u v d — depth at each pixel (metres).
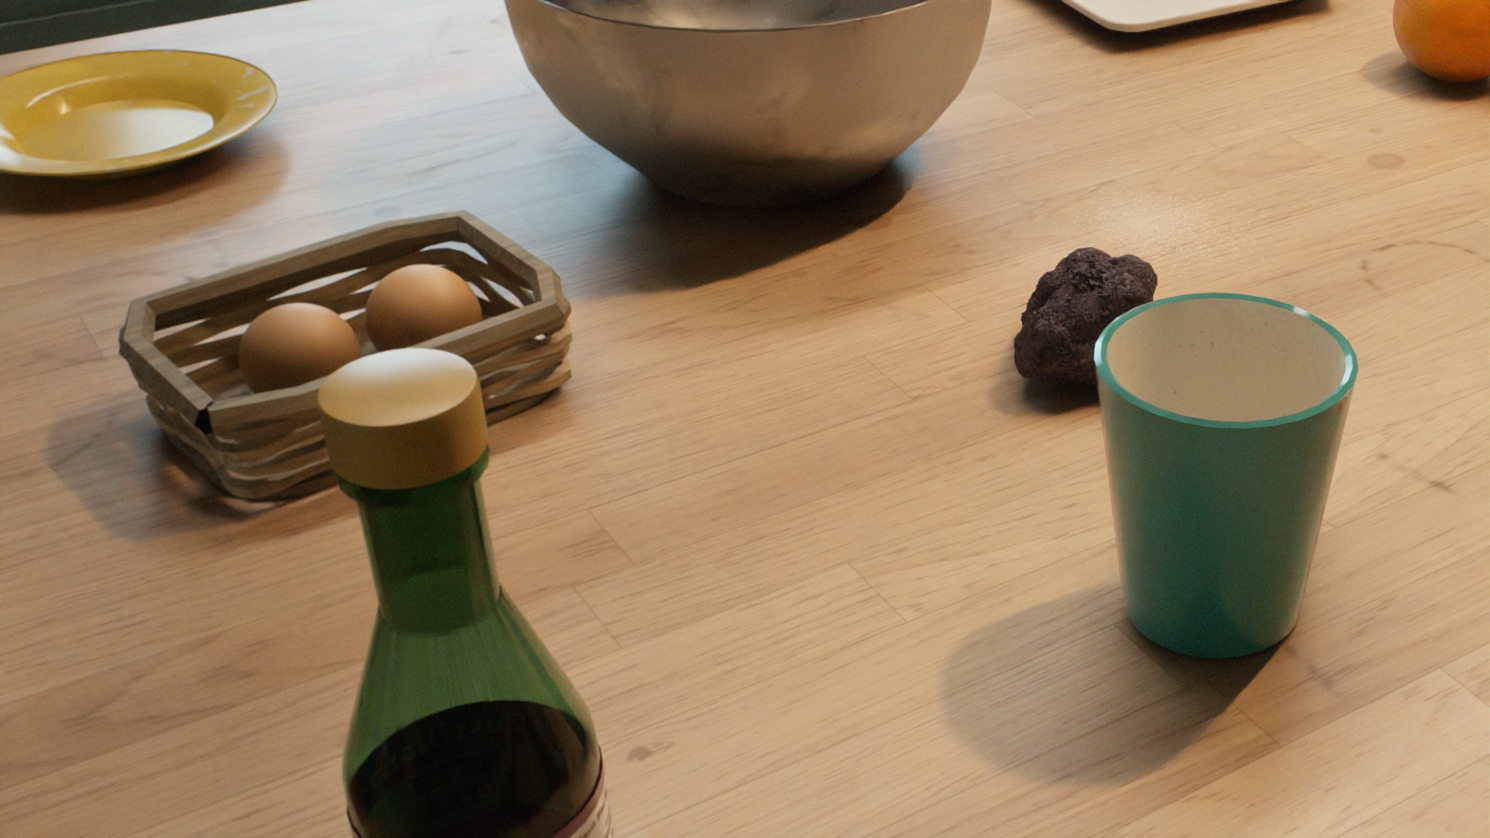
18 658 0.659
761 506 0.752
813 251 0.925
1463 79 1.119
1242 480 0.637
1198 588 0.667
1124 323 0.675
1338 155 1.044
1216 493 0.640
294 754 0.627
